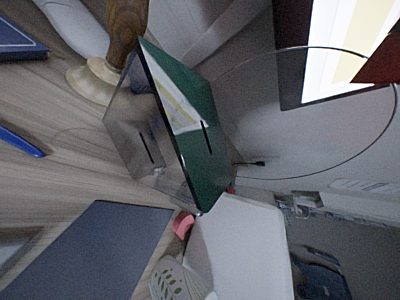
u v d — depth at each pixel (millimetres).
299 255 1595
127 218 162
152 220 192
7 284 91
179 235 212
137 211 174
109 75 122
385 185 407
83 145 136
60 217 116
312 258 1520
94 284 128
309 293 1308
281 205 1296
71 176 126
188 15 148
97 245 134
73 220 123
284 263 156
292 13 84
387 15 74
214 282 175
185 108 67
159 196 212
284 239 176
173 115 59
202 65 201
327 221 1685
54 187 115
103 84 129
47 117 117
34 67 114
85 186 134
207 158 81
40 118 113
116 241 149
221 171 98
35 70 114
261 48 158
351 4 74
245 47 162
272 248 168
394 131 215
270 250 167
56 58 127
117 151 165
